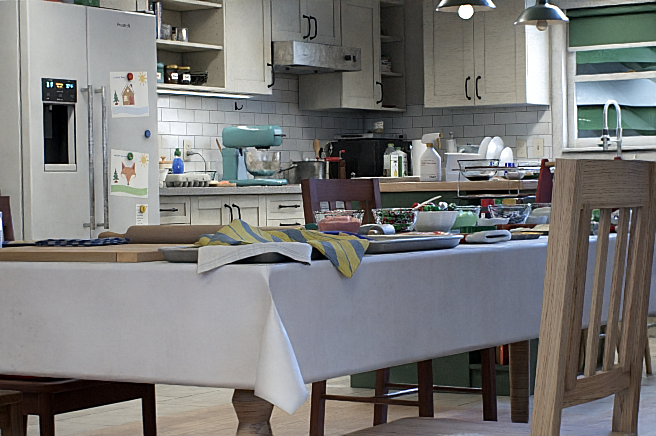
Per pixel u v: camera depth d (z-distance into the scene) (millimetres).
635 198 2686
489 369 5457
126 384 3954
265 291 2623
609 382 2678
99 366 2816
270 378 2493
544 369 2488
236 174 9340
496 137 10369
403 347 2990
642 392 6983
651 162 2781
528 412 5473
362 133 10569
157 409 6704
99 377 2817
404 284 2993
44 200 7334
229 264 2671
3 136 7348
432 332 3080
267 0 9610
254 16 9512
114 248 3020
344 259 2803
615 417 2822
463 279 3187
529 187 6898
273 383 2484
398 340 2975
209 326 2688
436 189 7066
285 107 10363
